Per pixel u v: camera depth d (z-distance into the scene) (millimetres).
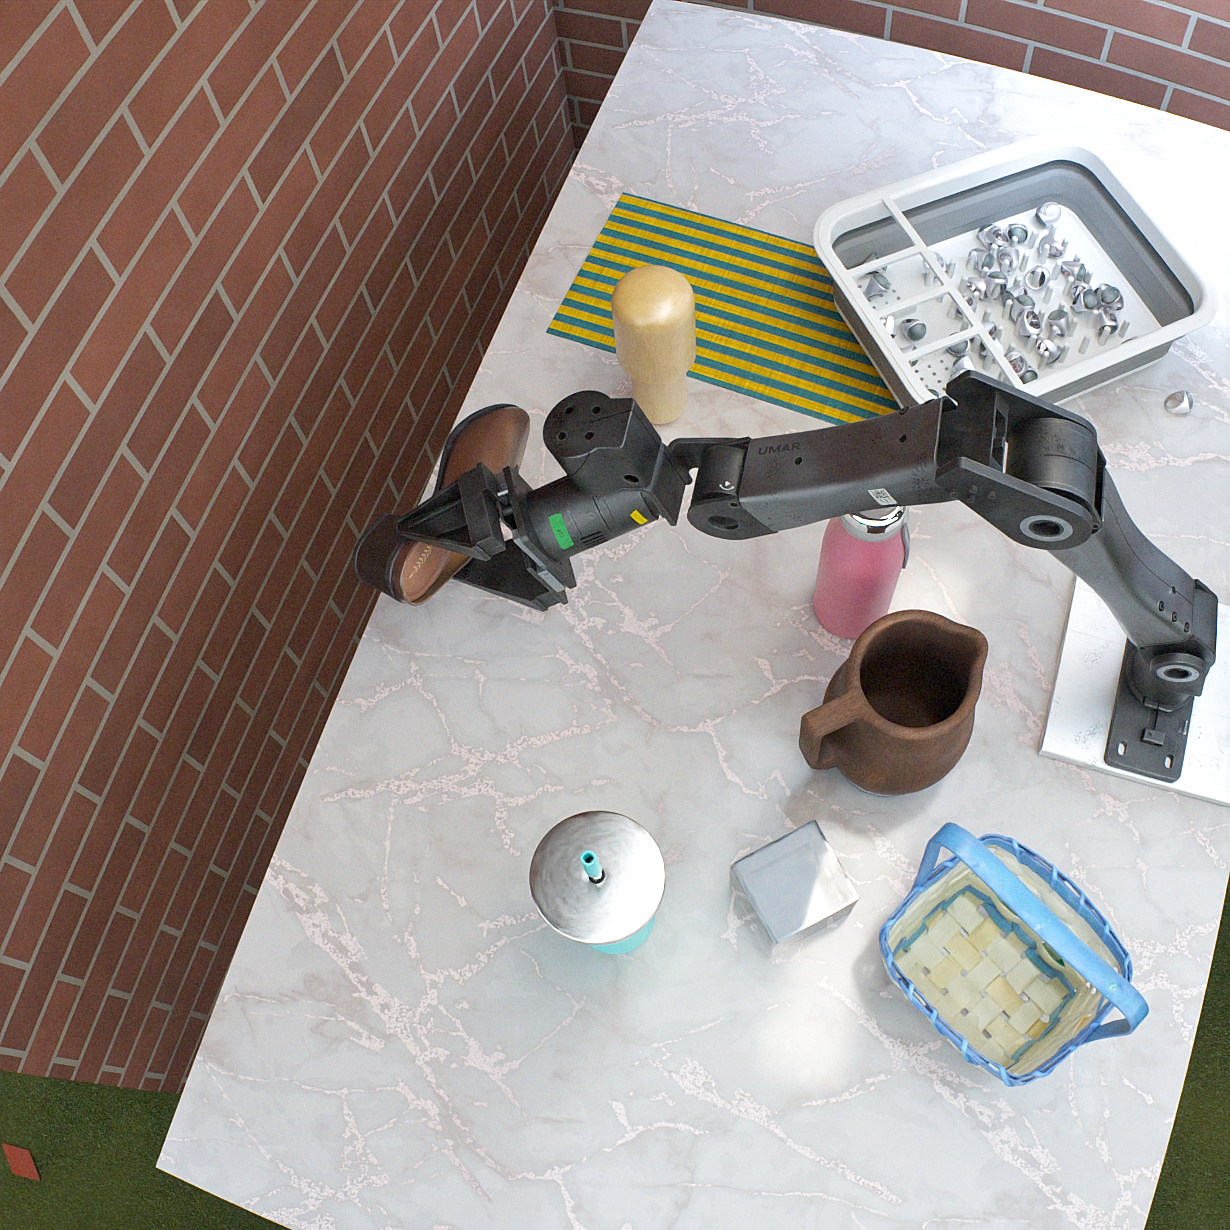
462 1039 1062
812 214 1376
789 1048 1036
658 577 1218
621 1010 1062
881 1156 991
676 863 1109
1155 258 1232
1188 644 978
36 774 1194
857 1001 1046
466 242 1841
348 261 1514
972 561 1196
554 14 1860
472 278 1908
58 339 1039
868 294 1272
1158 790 1091
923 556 1203
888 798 1114
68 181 979
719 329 1322
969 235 1325
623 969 1076
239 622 1533
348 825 1147
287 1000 1087
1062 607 1169
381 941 1102
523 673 1191
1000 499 823
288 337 1436
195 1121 1047
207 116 1135
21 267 960
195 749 1512
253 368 1383
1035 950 1028
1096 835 1081
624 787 1140
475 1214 1000
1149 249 1236
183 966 1631
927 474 836
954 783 1114
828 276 1338
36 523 1089
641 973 1073
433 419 1938
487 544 985
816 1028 1041
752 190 1396
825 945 1068
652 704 1169
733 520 997
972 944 1053
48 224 974
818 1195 983
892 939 997
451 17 1543
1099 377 1221
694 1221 984
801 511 927
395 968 1092
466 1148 1024
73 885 1312
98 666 1256
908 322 1283
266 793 1749
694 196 1399
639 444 945
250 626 1564
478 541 980
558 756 1157
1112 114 1411
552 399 1306
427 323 1803
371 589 1906
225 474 1396
